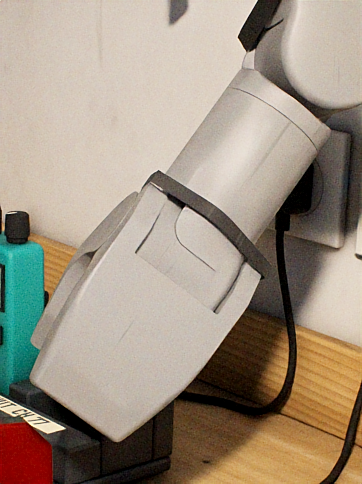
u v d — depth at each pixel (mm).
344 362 1024
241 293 778
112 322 757
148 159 1179
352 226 1020
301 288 1068
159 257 767
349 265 1028
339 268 1036
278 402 1060
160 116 1159
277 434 1044
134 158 1192
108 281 756
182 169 786
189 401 1103
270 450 1014
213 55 1101
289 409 1075
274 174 784
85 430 998
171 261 769
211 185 776
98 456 913
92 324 755
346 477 973
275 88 784
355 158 1008
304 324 1071
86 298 753
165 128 1157
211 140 785
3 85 1318
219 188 775
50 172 1284
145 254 765
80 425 1006
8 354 988
